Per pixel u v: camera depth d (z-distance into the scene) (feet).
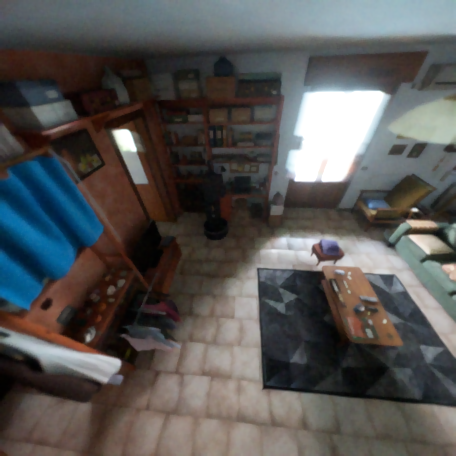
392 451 5.007
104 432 5.500
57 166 3.371
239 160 10.627
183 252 10.953
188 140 10.037
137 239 8.355
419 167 10.743
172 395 6.097
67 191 3.703
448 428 5.274
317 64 7.857
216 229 11.141
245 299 8.571
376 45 7.403
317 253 9.345
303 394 5.991
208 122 9.452
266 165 11.487
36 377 2.694
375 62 7.650
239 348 7.069
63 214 3.567
